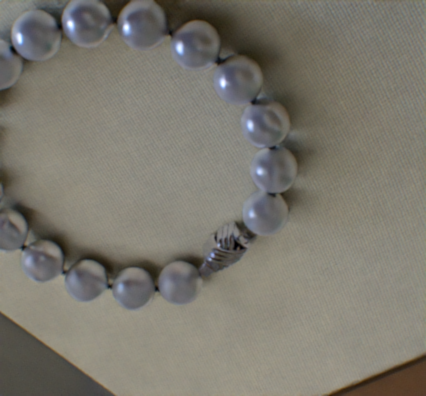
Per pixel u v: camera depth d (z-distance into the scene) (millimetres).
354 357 234
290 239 219
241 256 216
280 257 221
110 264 227
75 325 237
